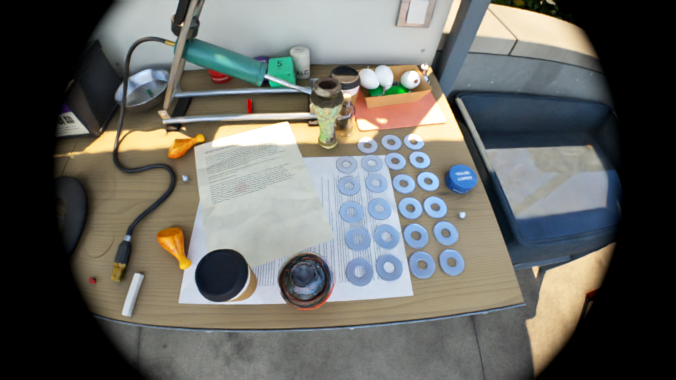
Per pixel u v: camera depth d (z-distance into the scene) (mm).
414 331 1097
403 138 551
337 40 630
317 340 1068
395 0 547
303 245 413
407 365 1018
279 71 570
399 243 420
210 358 1000
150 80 624
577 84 799
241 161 501
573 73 757
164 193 448
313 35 614
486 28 672
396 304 368
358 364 1019
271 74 569
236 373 975
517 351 1033
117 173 477
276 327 346
